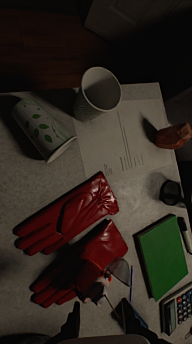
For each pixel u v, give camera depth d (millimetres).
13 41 957
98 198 371
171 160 495
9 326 301
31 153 324
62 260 347
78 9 1140
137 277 434
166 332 460
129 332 166
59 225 333
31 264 320
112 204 390
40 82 1021
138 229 437
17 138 313
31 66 999
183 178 651
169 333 453
